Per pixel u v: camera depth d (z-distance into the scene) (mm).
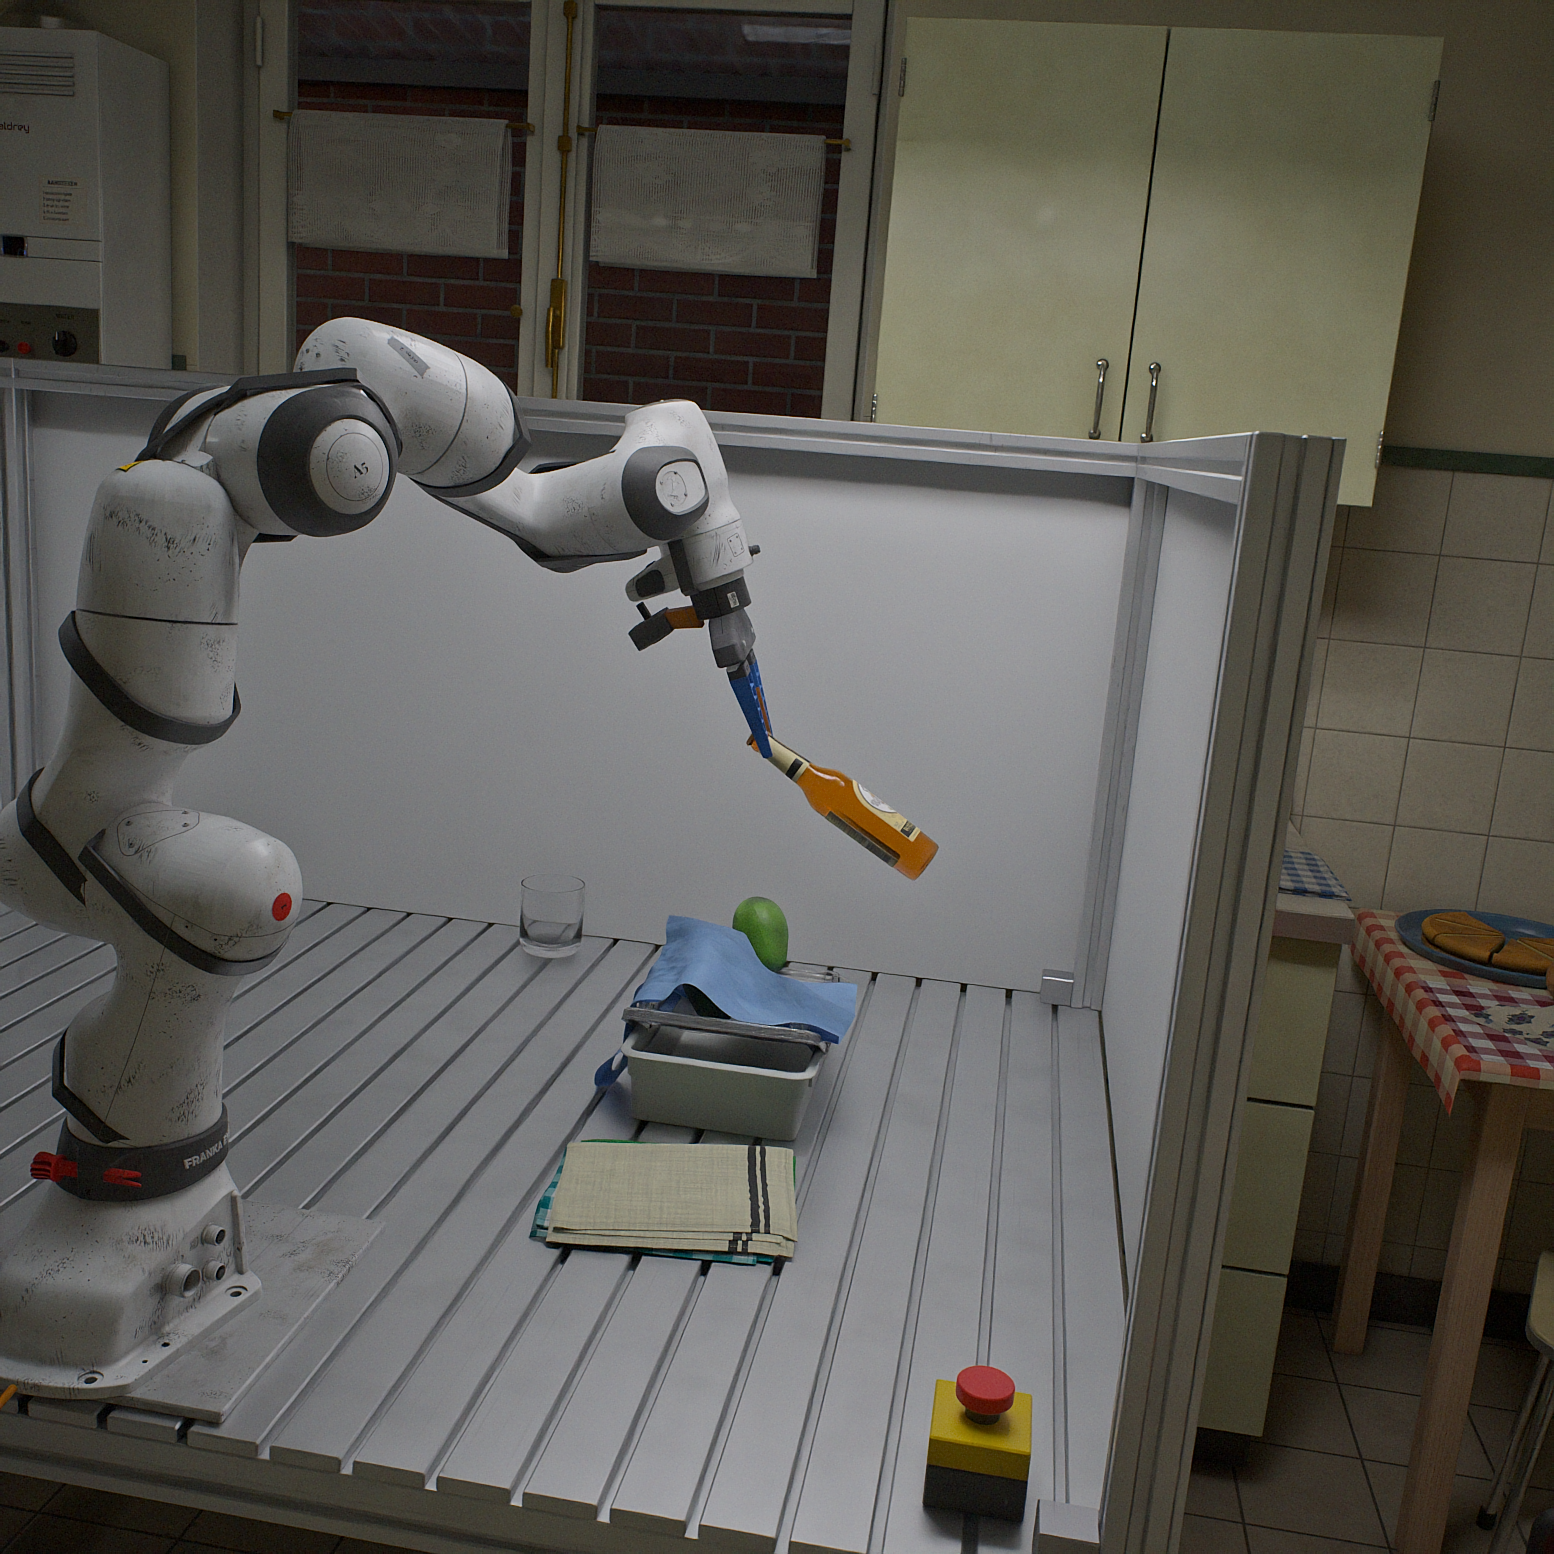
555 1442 1079
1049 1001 2012
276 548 2100
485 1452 1063
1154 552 1874
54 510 2142
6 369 2069
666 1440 1091
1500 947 2345
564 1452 1070
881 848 1586
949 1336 1245
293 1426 1075
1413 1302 2740
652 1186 1403
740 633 1546
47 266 2539
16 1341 1094
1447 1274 2077
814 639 2005
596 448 2000
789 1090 1546
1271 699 843
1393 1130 2551
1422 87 2058
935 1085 1730
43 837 1107
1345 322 2132
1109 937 1980
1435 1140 2681
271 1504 1076
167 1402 1076
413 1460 1050
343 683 2124
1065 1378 1202
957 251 2195
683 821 2084
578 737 2085
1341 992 2655
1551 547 2456
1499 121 2346
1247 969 876
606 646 2052
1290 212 2115
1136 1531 969
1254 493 823
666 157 2651
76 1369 1088
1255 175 2113
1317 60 2072
